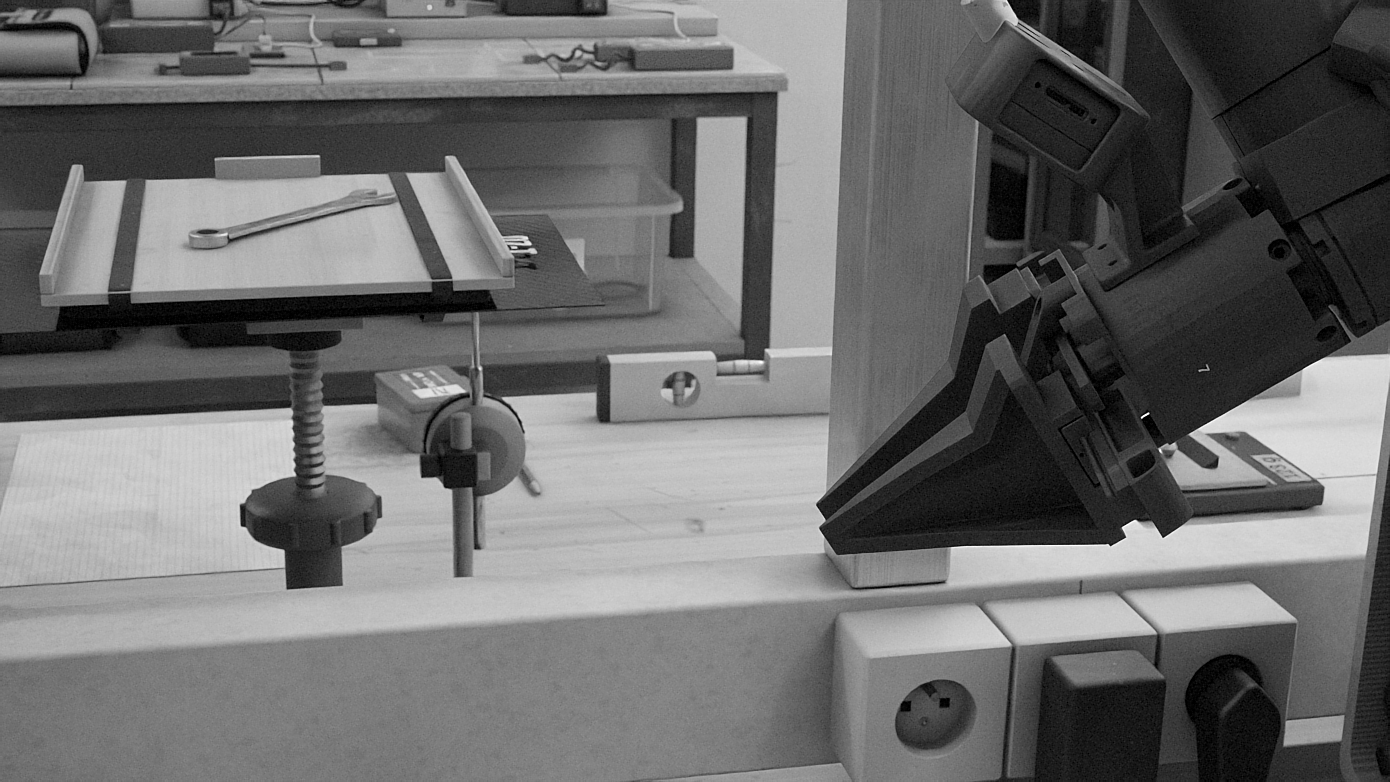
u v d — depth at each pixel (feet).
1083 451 1.780
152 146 9.902
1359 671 3.137
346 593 3.068
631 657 3.055
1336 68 1.728
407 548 4.393
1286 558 3.279
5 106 8.058
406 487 4.747
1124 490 1.651
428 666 2.984
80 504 4.593
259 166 3.869
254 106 8.278
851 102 2.985
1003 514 1.906
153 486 4.711
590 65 8.768
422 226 3.509
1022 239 16.960
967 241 2.979
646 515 4.608
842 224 3.060
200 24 8.873
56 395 8.457
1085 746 2.965
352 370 8.716
